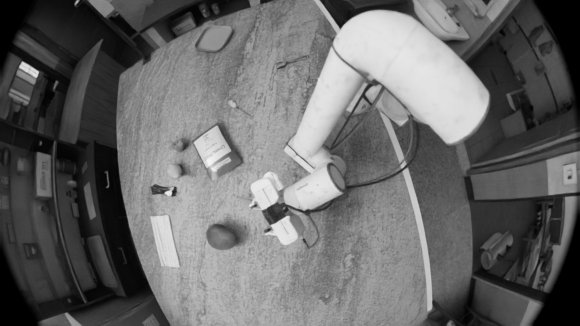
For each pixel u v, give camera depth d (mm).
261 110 819
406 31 179
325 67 318
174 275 742
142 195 810
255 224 754
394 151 752
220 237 672
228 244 677
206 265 741
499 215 1334
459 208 1436
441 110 197
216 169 762
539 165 431
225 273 731
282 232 544
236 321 691
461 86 167
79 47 1125
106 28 1605
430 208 1474
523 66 1178
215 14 1450
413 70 194
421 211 1480
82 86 1023
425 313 613
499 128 1481
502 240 1041
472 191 1354
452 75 169
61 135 985
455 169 1497
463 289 1259
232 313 699
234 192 778
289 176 771
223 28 905
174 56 914
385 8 1122
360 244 710
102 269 768
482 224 1364
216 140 770
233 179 786
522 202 1264
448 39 941
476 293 1079
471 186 1363
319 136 455
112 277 757
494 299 695
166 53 926
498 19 436
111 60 1388
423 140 1569
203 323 695
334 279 696
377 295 666
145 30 1042
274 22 891
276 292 705
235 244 698
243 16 916
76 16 831
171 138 837
